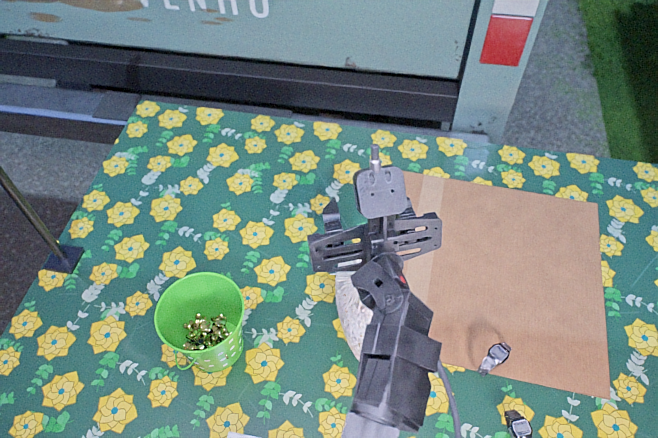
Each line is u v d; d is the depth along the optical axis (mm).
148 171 1255
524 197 1191
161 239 1140
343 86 1544
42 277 1088
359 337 846
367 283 536
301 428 907
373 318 511
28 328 1022
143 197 1209
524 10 1265
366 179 519
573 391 936
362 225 579
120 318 1032
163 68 1604
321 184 1225
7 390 952
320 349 990
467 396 936
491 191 1203
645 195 1195
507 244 1118
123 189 1224
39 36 1668
